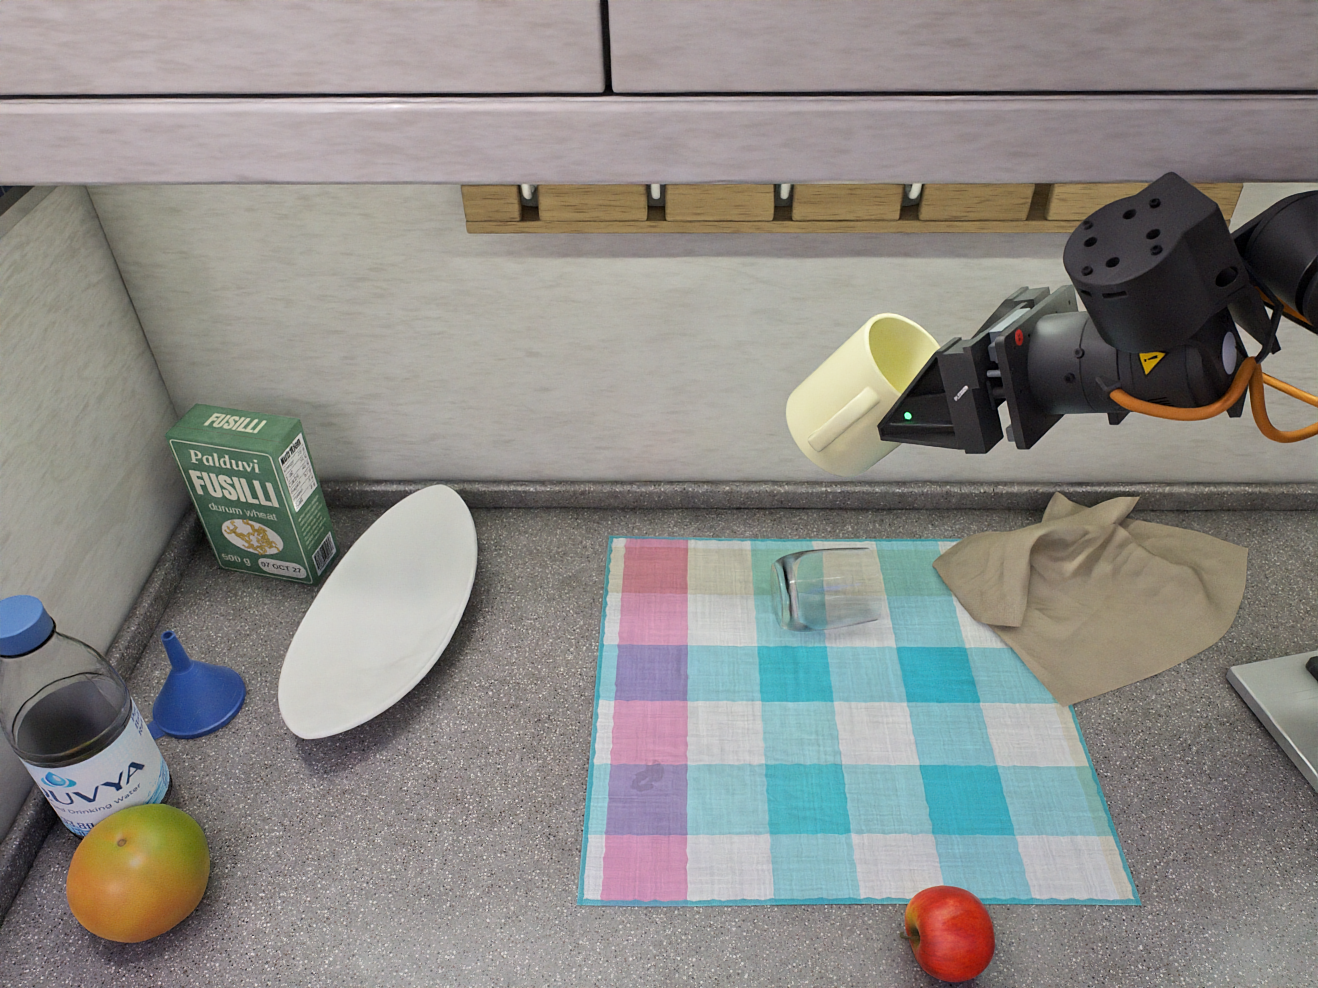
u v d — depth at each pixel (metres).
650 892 0.856
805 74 0.577
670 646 1.058
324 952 0.822
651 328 1.076
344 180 0.617
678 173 0.611
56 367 0.939
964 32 0.561
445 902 0.853
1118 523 1.151
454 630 1.024
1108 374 0.587
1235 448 1.168
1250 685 0.992
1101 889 0.855
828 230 0.901
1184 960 0.811
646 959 0.815
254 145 0.604
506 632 1.076
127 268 1.039
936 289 1.041
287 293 1.055
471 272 1.036
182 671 0.966
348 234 1.011
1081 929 0.830
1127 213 0.535
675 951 0.820
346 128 0.597
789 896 0.853
